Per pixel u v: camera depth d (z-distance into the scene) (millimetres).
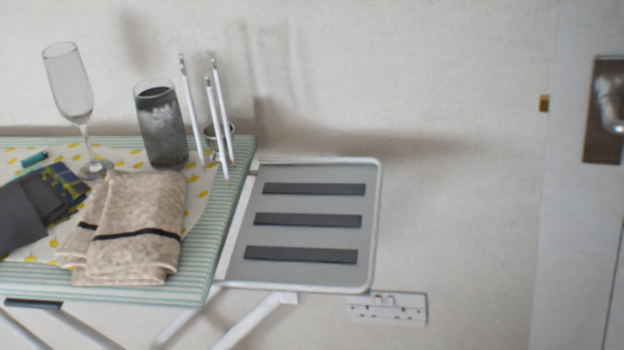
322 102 1171
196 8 1131
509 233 1226
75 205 1103
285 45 1130
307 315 1458
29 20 1220
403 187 1226
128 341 1648
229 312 1510
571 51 835
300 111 1191
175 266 941
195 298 906
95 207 1048
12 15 1223
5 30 1244
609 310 1020
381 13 1062
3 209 1090
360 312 1404
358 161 1108
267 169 1142
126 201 1039
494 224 1223
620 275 979
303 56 1133
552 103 879
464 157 1164
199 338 1581
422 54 1082
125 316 1600
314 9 1084
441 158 1176
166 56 1194
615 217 933
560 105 876
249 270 962
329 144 1213
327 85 1151
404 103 1136
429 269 1313
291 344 1518
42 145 1273
